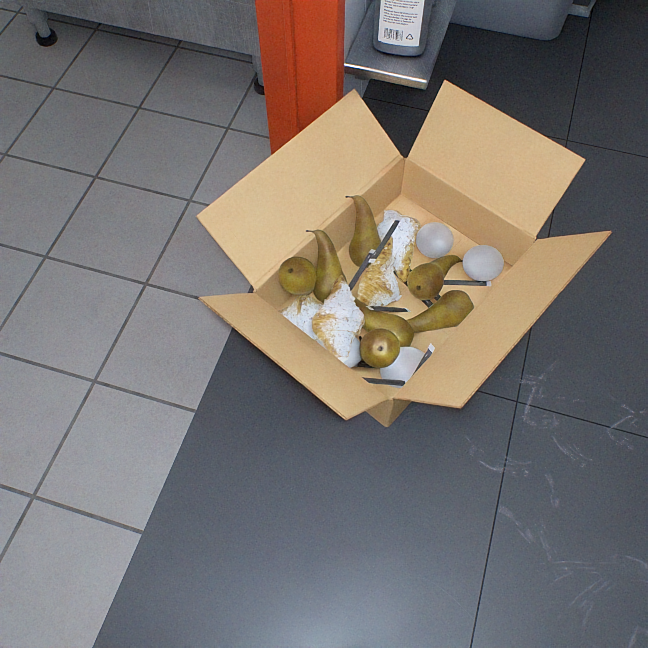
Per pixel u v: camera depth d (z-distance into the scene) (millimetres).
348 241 1271
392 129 1422
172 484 1054
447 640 945
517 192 1145
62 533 1019
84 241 1284
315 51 1131
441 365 989
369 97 1469
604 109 1447
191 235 1290
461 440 1087
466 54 1535
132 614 963
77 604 970
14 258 1266
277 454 1077
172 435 1094
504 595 973
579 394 1125
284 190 1130
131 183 1354
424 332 1180
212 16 1293
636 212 1311
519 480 1055
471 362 947
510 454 1075
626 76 1496
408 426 1099
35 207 1325
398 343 1046
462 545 1007
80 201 1332
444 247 1201
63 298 1222
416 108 1452
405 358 1076
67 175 1365
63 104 1463
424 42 1187
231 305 1000
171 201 1331
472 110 1153
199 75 1506
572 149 1392
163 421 1106
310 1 1055
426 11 1132
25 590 980
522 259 1114
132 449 1083
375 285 1138
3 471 1066
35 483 1057
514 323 963
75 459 1075
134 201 1331
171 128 1427
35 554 1004
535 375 1142
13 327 1193
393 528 1020
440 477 1058
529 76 1498
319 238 1138
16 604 971
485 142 1154
